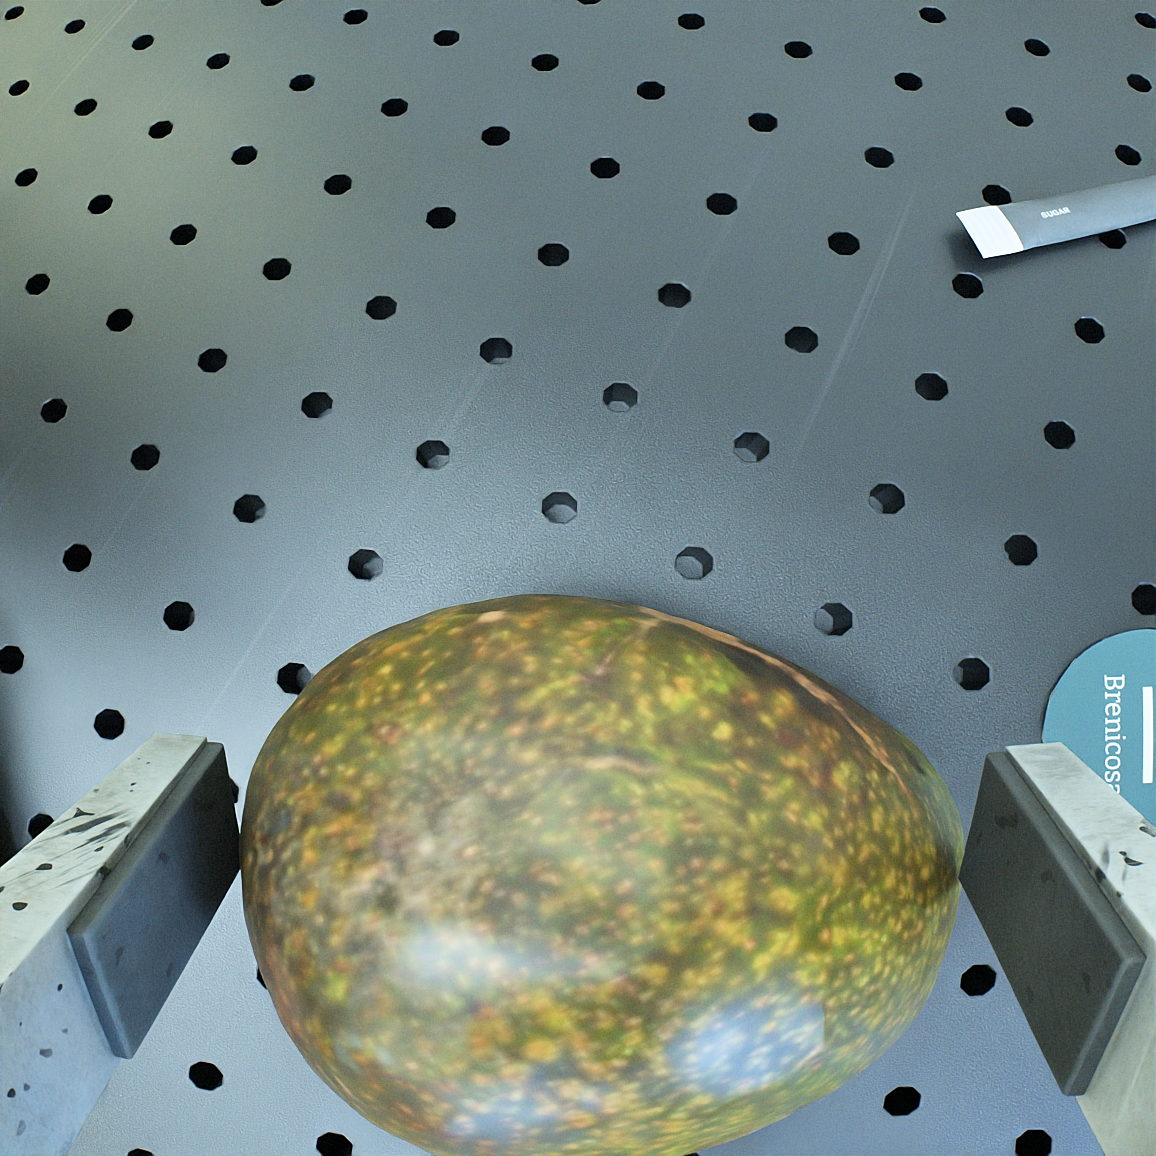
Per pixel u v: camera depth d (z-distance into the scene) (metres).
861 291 0.165
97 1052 0.064
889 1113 0.106
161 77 0.220
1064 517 0.141
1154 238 0.158
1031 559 0.141
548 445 0.164
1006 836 0.071
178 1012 0.131
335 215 0.193
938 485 0.148
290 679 0.162
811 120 0.183
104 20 0.234
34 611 0.167
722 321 0.168
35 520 0.175
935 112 0.179
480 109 0.198
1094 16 0.182
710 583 0.148
